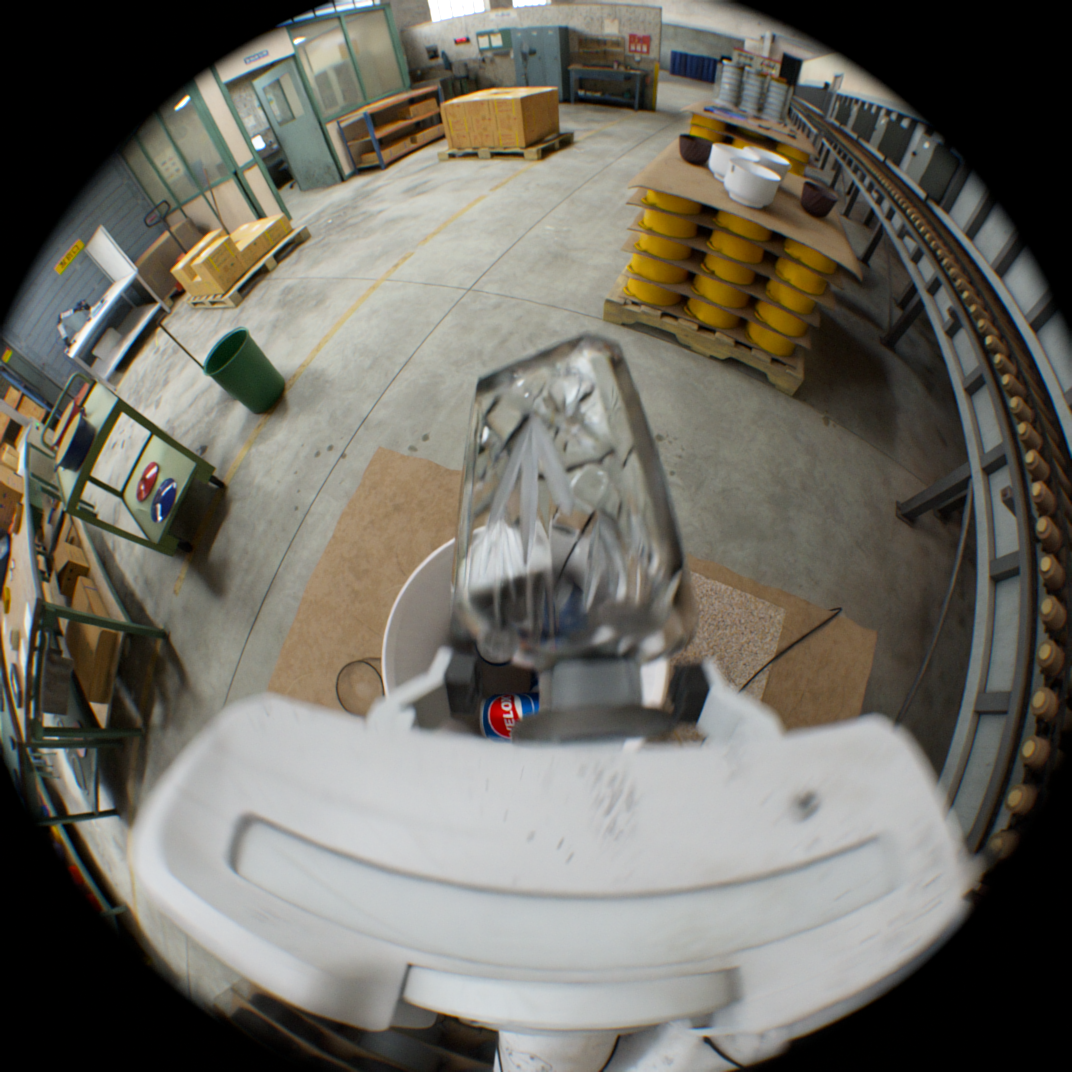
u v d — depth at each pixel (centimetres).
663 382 153.7
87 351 213.2
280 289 208.4
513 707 42.7
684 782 7.0
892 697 105.9
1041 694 20.6
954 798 47.5
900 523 127.2
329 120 198.5
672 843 5.6
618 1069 9.2
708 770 7.2
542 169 238.6
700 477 139.7
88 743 89.2
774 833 5.3
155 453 140.2
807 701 53.4
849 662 54.3
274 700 8.8
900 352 158.6
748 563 128.7
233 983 63.4
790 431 143.6
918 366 155.2
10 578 61.6
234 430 167.1
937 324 100.7
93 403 87.5
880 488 132.9
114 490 129.2
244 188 185.9
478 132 228.7
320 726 8.2
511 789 7.1
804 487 135.7
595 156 249.3
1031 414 35.4
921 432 140.3
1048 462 32.5
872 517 129.3
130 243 188.1
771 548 129.6
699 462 141.5
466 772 7.4
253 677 127.4
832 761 6.5
